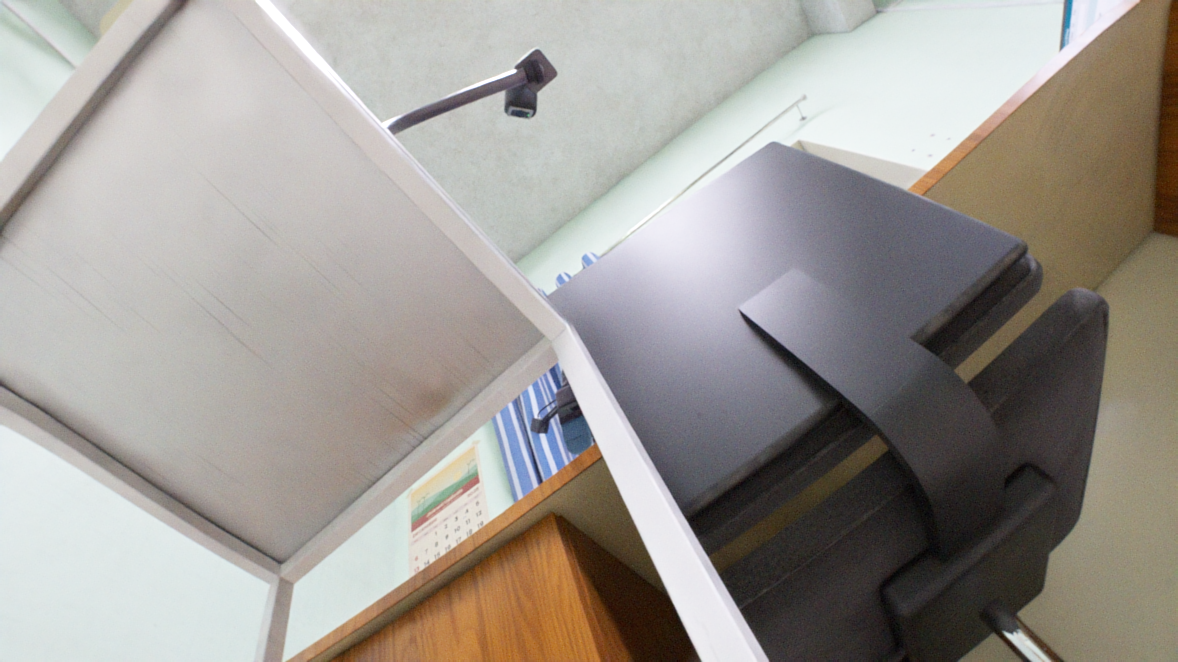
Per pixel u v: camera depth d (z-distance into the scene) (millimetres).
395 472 602
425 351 568
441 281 542
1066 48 662
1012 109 651
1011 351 383
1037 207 743
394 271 524
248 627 1039
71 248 417
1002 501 357
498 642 580
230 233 463
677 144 2864
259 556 604
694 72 2827
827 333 423
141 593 868
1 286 408
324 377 547
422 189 477
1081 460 458
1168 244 853
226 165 438
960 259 420
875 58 2243
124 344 468
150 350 479
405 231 512
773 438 402
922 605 356
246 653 985
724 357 487
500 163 2755
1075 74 659
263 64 415
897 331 384
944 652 427
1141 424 701
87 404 477
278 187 461
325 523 622
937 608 365
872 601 402
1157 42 681
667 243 667
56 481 852
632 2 2591
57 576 756
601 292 663
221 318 491
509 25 2487
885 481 372
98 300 444
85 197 405
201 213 447
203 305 480
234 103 420
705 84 2871
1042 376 367
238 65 408
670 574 299
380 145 451
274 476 577
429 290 542
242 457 556
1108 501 666
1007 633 380
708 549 403
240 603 1067
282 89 428
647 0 2605
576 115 2759
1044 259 800
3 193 363
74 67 1677
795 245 544
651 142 2927
